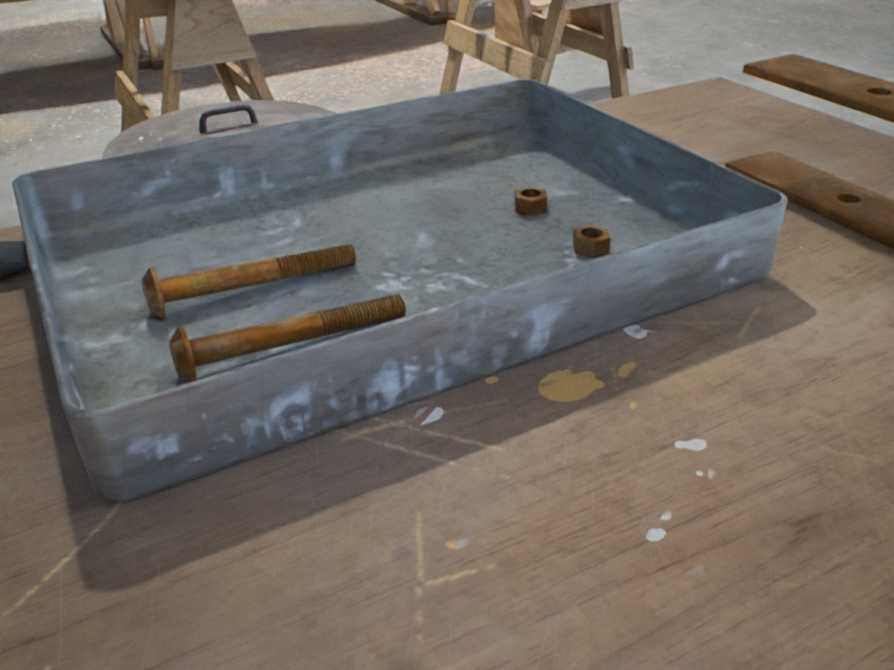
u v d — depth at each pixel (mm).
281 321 360
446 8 4420
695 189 452
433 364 331
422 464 310
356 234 463
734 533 278
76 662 242
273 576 267
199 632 250
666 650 241
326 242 455
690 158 449
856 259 435
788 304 399
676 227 462
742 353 366
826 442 316
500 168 539
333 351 303
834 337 375
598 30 4206
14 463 315
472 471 306
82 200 463
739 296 406
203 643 246
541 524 283
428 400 342
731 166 531
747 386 346
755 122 614
